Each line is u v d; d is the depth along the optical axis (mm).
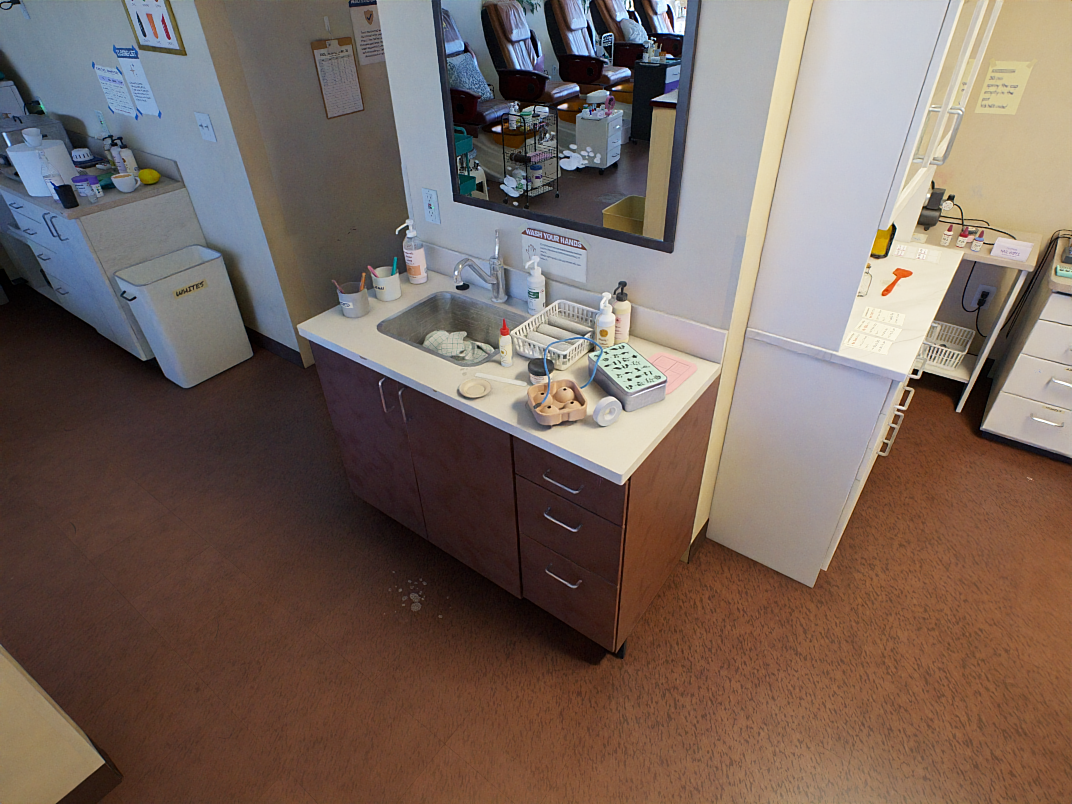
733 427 1969
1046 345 2352
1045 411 2463
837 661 1887
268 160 2770
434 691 1849
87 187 2928
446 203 2045
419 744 1728
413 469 1988
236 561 2272
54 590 2195
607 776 1647
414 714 1796
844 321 1590
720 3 1274
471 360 2006
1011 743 1686
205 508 2496
